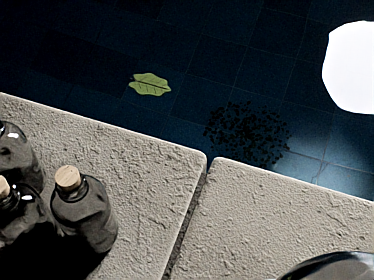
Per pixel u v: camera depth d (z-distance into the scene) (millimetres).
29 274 374
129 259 379
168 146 432
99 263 378
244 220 394
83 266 377
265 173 416
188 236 388
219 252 380
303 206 399
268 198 403
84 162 425
